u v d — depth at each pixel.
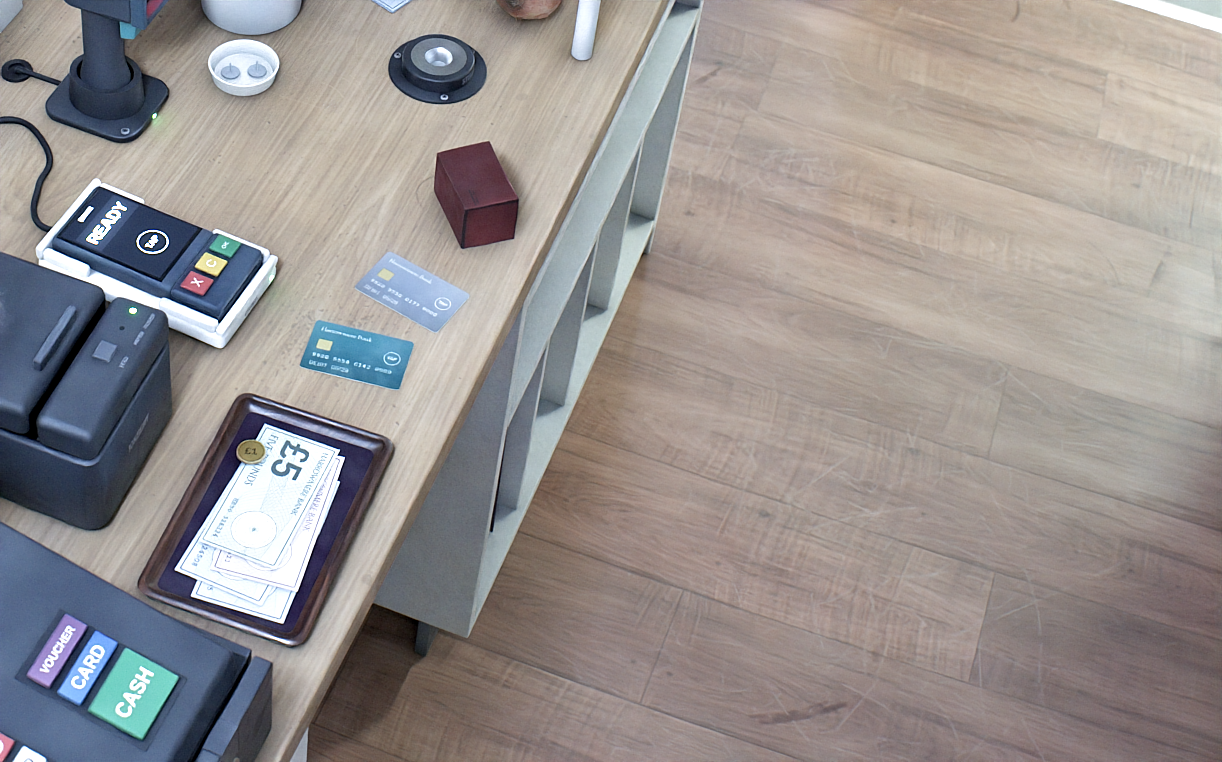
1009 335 2.805
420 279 1.651
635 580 2.464
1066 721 2.290
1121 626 2.401
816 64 3.273
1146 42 3.348
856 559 2.492
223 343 1.574
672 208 2.998
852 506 2.560
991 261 2.923
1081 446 2.641
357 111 1.812
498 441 2.034
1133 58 3.312
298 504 1.455
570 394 2.585
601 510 2.552
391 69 1.854
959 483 2.591
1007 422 2.675
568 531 2.524
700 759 2.257
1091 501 2.564
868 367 2.755
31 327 1.426
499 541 2.396
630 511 2.551
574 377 2.608
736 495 2.574
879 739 2.277
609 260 2.639
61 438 1.365
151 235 1.621
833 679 2.346
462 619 2.279
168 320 1.586
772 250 2.933
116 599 1.220
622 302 2.844
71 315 1.423
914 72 3.265
